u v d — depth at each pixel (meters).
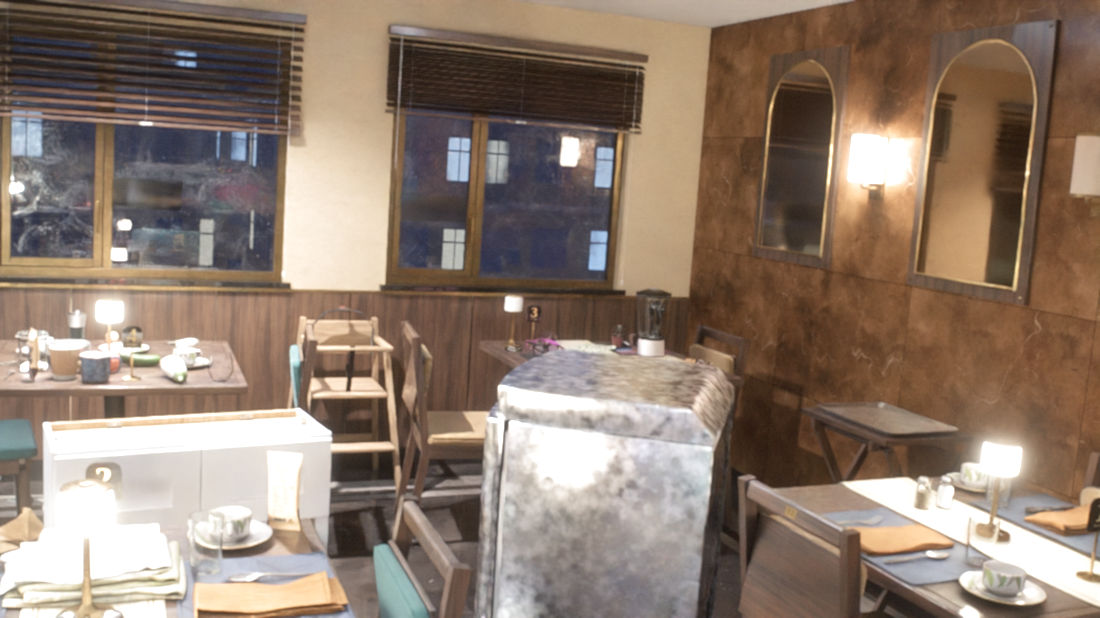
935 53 4.041
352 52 4.975
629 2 5.049
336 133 5.002
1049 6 3.548
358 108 5.024
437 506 4.777
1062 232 3.493
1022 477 3.636
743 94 5.371
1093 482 2.935
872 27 4.427
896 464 3.613
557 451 2.821
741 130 5.385
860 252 4.488
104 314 3.760
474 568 4.067
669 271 5.802
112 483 2.036
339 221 5.069
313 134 4.961
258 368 5.008
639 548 2.794
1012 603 2.070
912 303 4.180
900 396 4.237
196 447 2.838
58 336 4.644
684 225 5.796
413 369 4.368
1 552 1.995
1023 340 3.645
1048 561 2.378
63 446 2.781
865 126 4.466
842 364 4.591
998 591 2.119
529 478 2.849
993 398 3.771
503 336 5.466
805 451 4.832
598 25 5.432
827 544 2.309
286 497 2.239
